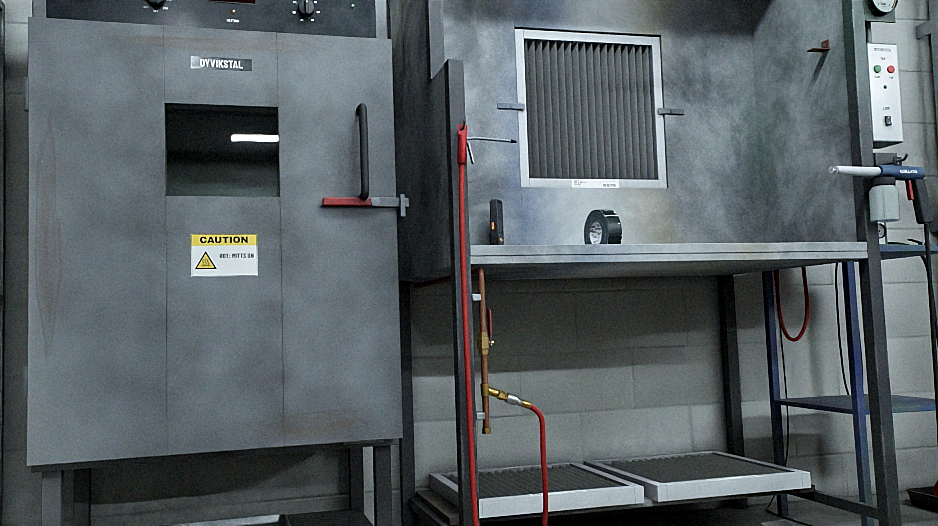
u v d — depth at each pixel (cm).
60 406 196.8
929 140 343.2
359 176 219.1
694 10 290.9
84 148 202.6
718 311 312.8
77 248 200.4
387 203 219.6
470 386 203.5
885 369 239.7
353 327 215.6
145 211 205.0
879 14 248.3
